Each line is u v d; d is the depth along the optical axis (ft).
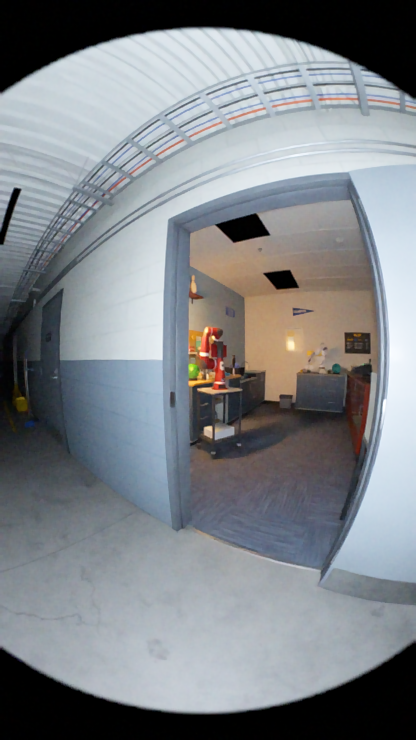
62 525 3.408
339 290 13.516
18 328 15.619
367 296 12.326
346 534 2.020
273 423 12.233
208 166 2.990
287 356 16.452
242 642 1.136
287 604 1.769
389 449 1.674
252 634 1.273
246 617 1.644
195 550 3.364
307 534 3.485
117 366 4.664
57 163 2.685
